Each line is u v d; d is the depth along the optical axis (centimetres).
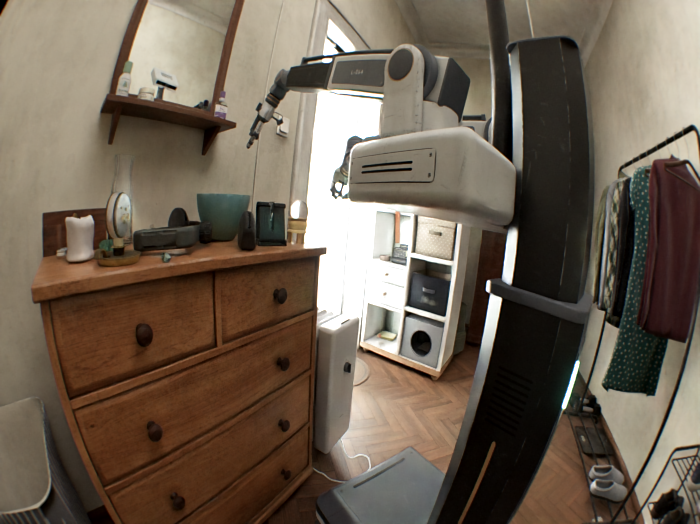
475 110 293.5
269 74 106.7
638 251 73.2
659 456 46.4
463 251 200.3
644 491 46.9
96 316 29.8
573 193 30.4
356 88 54.4
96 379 29.3
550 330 32.1
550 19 161.8
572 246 31.5
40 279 19.2
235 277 59.9
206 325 53.5
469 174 27.7
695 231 39.1
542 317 33.3
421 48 38.8
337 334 106.0
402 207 40.4
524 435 34.1
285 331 79.7
